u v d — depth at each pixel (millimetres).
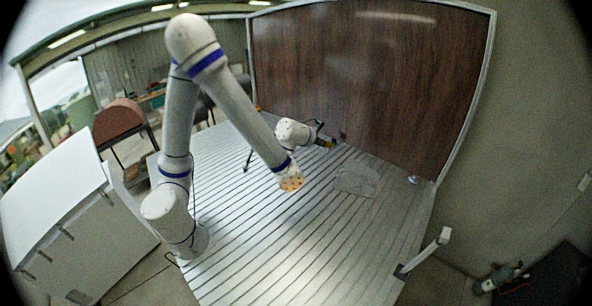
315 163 1127
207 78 367
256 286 532
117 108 1285
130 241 1029
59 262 369
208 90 397
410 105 853
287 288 539
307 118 1487
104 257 777
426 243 1225
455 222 961
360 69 966
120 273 904
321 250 657
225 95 411
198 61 329
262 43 1417
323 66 1135
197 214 792
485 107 595
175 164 578
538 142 381
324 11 902
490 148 642
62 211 483
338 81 1115
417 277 1083
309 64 1205
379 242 665
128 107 1394
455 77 605
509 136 528
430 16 538
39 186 384
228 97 417
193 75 351
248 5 2802
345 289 517
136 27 1600
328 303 478
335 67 1077
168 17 1912
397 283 504
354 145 1272
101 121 1171
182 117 506
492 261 739
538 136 375
